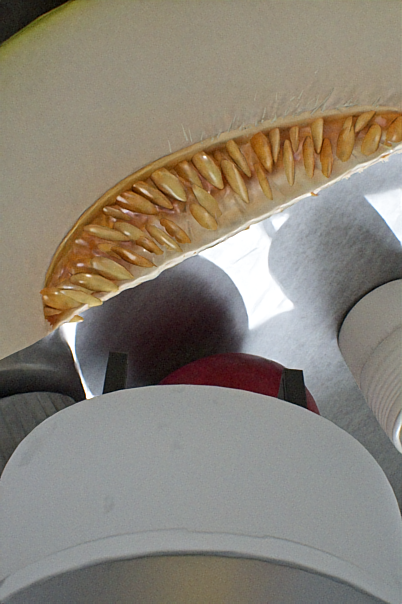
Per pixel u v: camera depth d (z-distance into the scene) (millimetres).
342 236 435
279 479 161
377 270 461
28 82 284
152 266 285
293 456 167
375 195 427
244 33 291
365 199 426
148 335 424
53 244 283
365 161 293
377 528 164
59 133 285
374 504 169
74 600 125
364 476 174
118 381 201
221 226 289
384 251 454
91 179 285
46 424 180
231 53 291
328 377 500
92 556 130
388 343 444
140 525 149
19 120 284
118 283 285
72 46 286
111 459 163
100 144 286
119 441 166
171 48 289
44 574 131
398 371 435
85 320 402
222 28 291
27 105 284
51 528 153
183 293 416
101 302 283
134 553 129
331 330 476
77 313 285
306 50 293
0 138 283
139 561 127
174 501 153
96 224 290
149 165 288
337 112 294
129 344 423
